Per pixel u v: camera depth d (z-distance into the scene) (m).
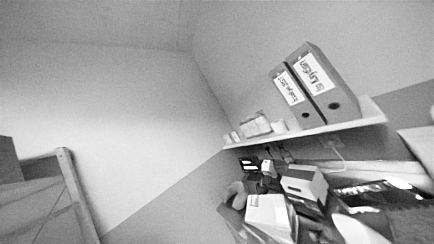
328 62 0.411
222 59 0.971
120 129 0.709
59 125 0.584
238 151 1.129
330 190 0.478
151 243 0.587
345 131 0.515
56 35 0.693
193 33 1.152
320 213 0.417
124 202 0.595
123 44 0.923
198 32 1.094
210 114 1.133
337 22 0.421
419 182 0.367
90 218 0.507
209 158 0.940
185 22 1.011
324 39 0.463
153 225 0.616
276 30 0.583
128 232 0.562
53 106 0.600
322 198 0.447
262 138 0.606
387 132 0.423
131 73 0.885
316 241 0.362
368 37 0.382
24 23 0.597
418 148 0.288
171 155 0.801
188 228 0.689
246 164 0.927
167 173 0.746
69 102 0.638
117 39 0.870
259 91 0.797
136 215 0.598
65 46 0.732
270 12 0.575
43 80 0.619
